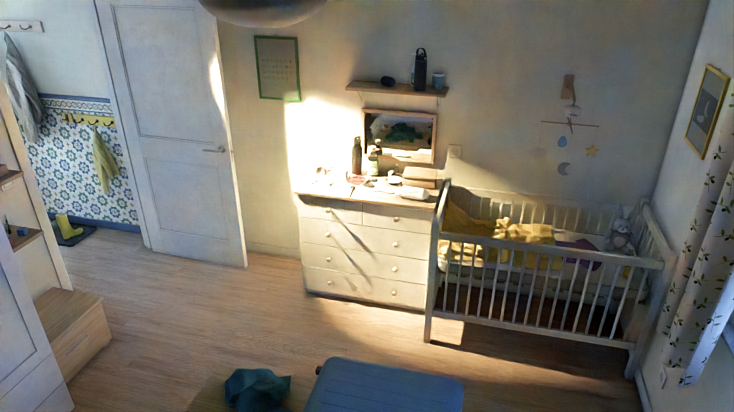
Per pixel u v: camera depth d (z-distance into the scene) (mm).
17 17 3696
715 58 2414
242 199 3932
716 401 1996
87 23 3567
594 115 2973
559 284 2788
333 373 2091
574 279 2751
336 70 3256
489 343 3211
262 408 2145
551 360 3080
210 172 3593
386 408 1935
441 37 2995
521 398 2825
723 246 1718
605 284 2759
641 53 2757
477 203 3432
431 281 2983
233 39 3339
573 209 3274
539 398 2825
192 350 3150
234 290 3687
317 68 3283
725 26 2341
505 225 3255
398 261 3285
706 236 1758
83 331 2948
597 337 2881
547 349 3163
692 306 1848
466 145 3263
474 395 2845
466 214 3309
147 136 3602
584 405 2780
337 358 2166
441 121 3232
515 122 3113
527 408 2765
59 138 4132
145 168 3743
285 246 4037
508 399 2820
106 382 2916
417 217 3098
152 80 3380
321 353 3133
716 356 2047
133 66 3374
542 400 2812
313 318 3420
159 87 3390
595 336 2888
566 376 2966
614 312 3449
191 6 3041
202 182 3657
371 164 3372
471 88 3087
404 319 3413
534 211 3277
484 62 2997
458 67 3049
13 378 2264
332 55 3217
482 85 3062
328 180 3356
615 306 3426
